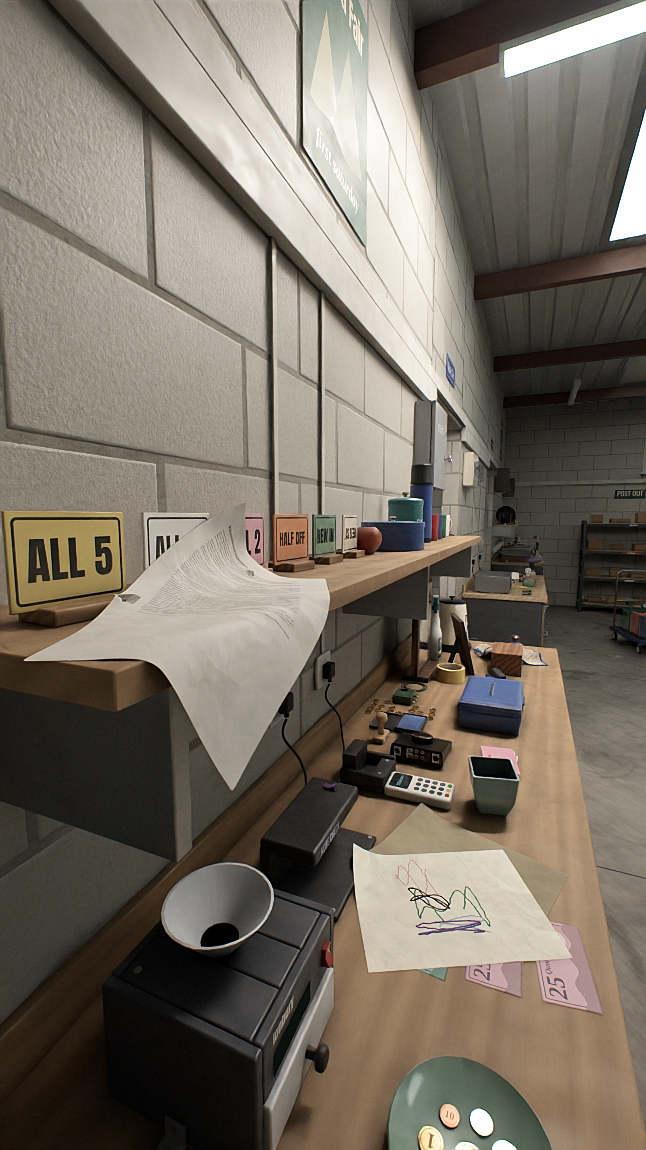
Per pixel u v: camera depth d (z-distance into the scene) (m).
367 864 0.822
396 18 1.583
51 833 0.556
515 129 2.306
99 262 0.578
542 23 1.632
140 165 0.627
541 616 3.635
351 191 1.284
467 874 0.808
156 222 0.657
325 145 1.123
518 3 1.653
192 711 0.321
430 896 0.761
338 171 1.199
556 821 0.951
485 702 1.346
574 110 2.186
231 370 0.833
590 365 5.824
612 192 2.684
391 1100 0.496
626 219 2.947
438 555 1.230
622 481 7.644
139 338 0.639
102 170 0.574
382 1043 0.550
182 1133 0.458
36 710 0.430
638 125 2.225
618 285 3.812
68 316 0.542
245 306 0.864
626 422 7.562
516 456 8.232
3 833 0.503
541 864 0.832
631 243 3.227
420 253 2.039
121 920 0.633
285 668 0.432
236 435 0.856
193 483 0.755
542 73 1.990
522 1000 0.599
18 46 0.478
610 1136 0.467
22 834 0.523
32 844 0.535
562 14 1.608
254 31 0.846
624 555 7.773
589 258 3.318
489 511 6.382
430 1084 0.500
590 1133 0.470
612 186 2.649
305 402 1.104
